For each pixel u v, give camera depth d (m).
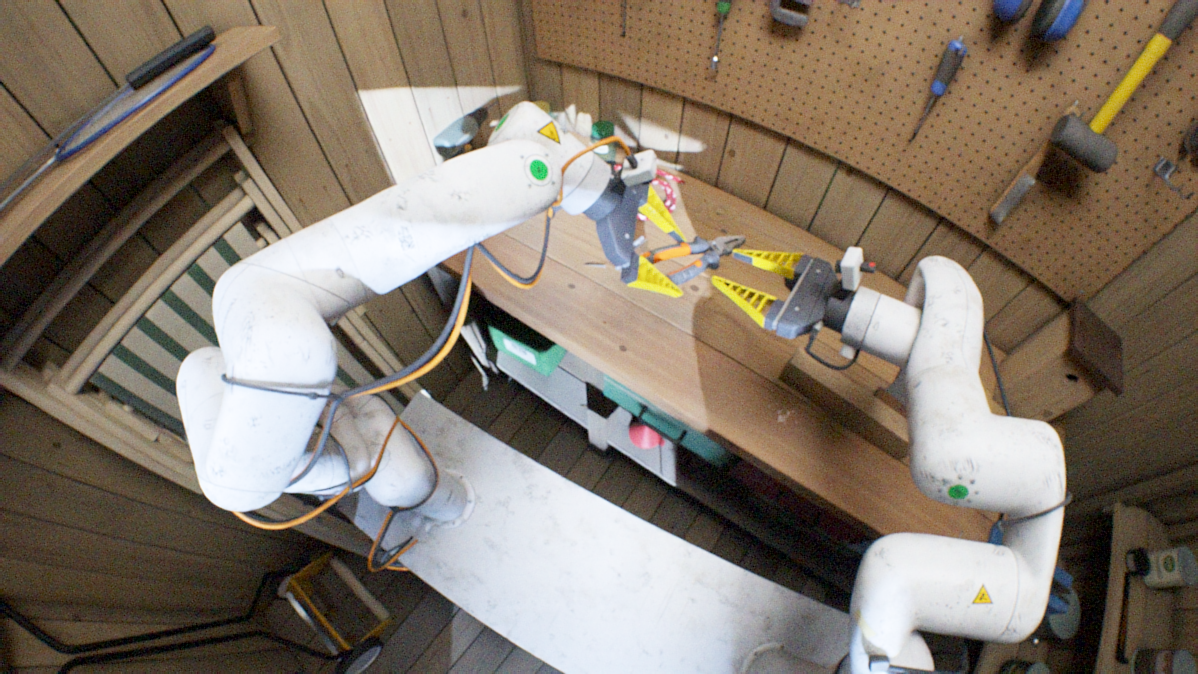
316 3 0.571
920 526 0.613
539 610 0.704
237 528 1.019
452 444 0.877
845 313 0.456
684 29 0.760
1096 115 0.325
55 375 0.428
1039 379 0.597
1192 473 0.459
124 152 0.433
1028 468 0.221
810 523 0.754
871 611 0.256
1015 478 0.226
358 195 0.923
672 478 1.336
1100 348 0.480
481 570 0.744
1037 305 0.649
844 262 0.416
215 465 0.243
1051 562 0.192
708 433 0.764
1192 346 0.392
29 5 0.215
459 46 0.903
